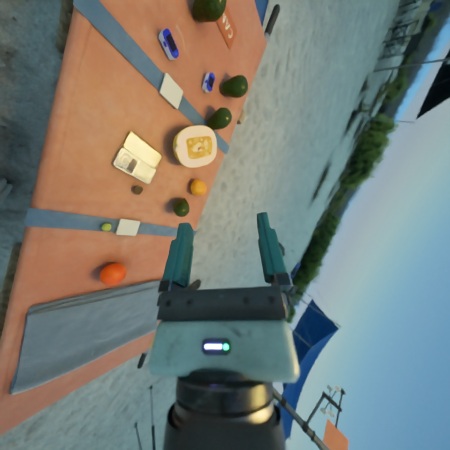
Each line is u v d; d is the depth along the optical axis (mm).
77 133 362
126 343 707
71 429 1361
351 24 2458
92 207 441
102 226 465
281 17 1326
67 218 406
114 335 660
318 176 5263
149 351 1791
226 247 2223
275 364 79
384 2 3278
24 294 401
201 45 492
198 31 470
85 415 1422
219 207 1721
